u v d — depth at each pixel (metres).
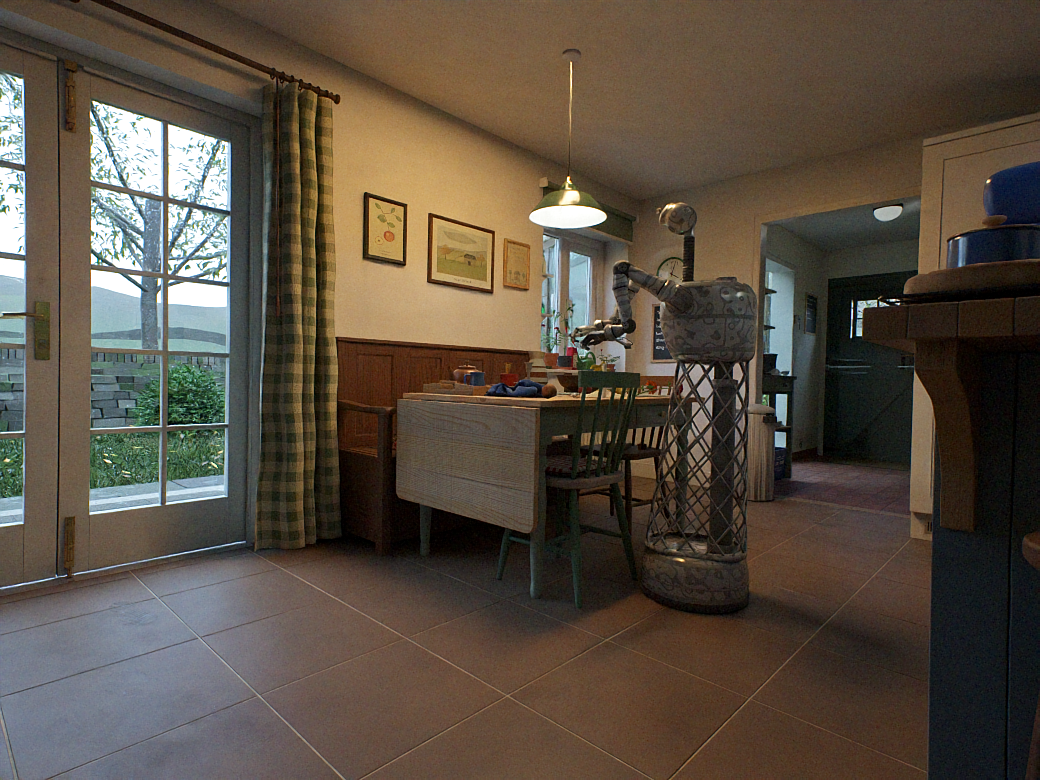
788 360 5.960
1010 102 3.165
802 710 1.445
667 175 4.308
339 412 2.854
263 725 1.336
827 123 3.424
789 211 4.053
